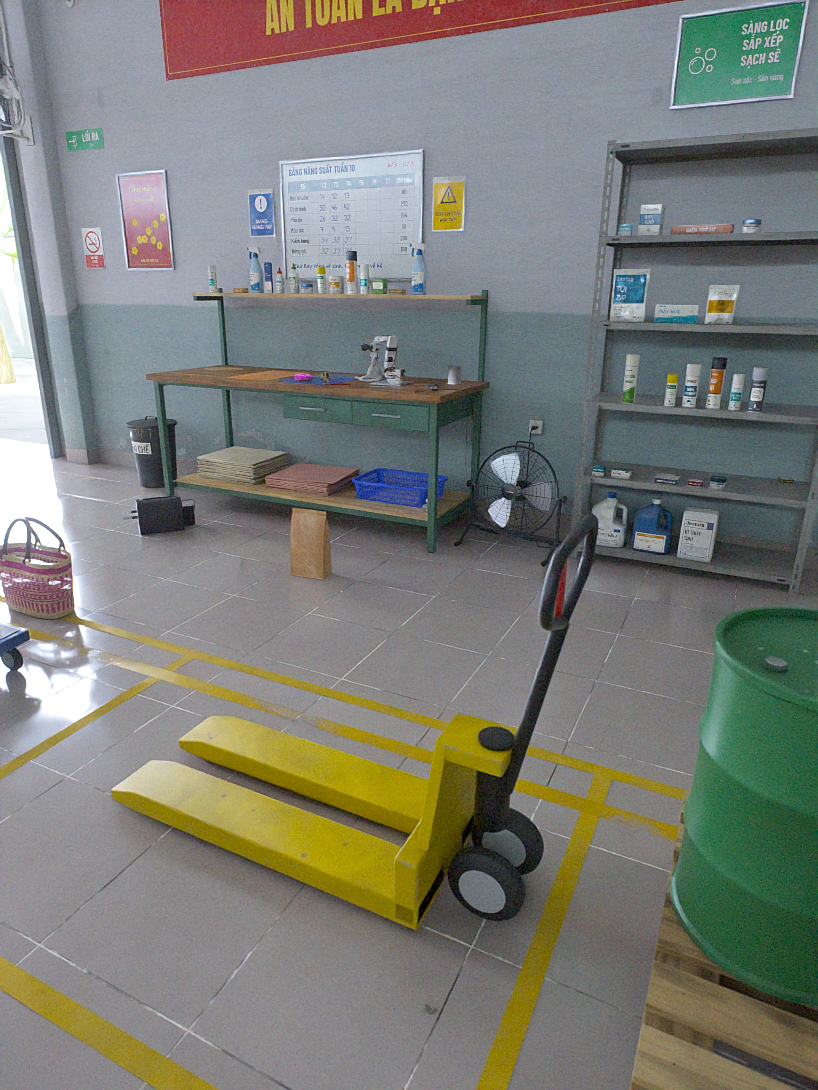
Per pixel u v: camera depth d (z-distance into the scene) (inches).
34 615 121.26
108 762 84.46
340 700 97.64
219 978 58.06
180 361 204.32
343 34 155.96
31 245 216.87
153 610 124.68
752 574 135.63
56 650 110.59
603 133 139.44
